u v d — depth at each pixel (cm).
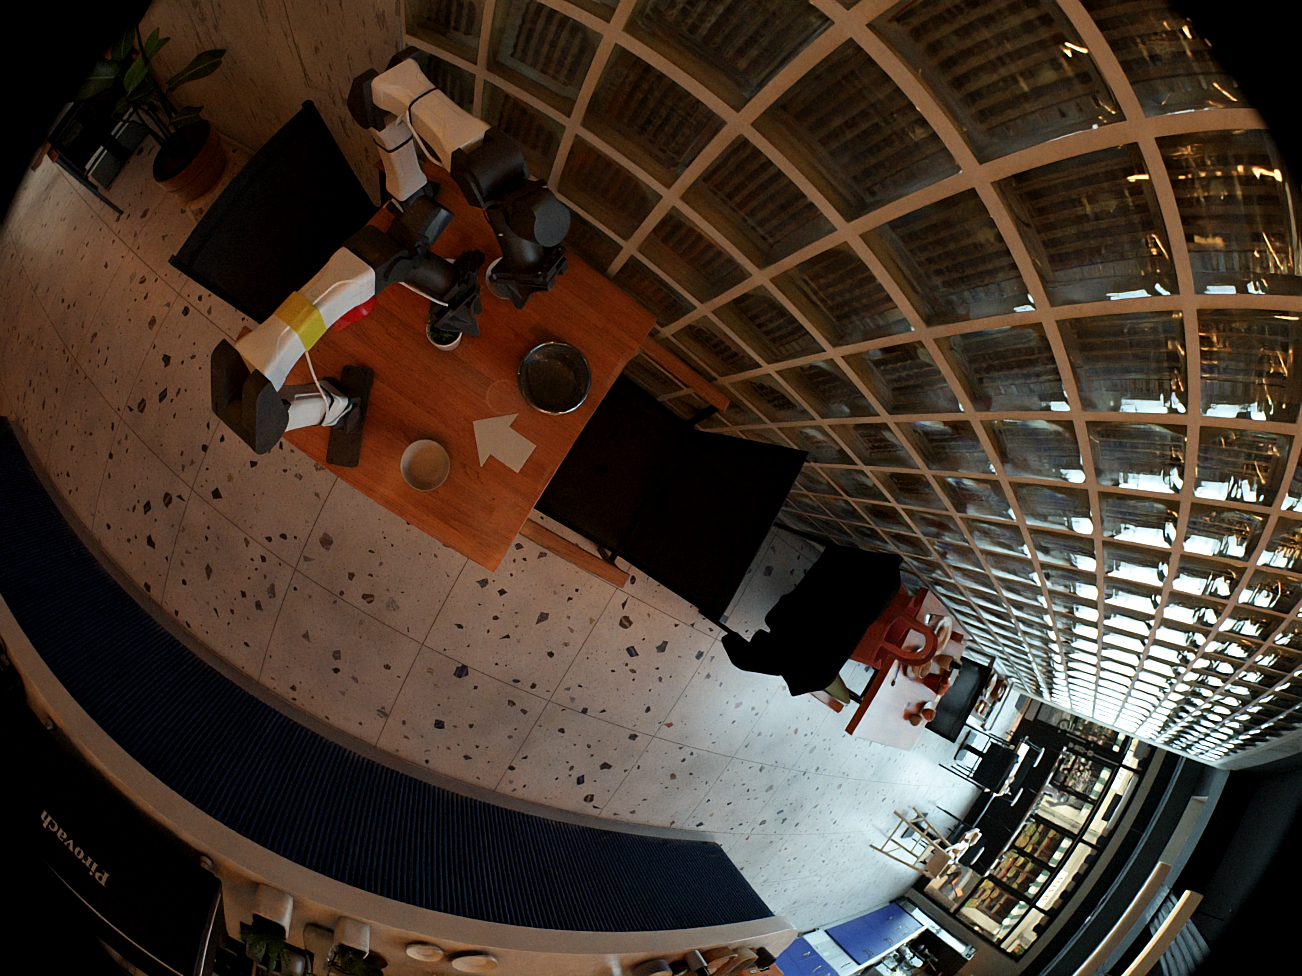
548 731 168.8
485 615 154.0
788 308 66.8
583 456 119.6
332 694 129.2
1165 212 12.3
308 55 33.5
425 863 97.2
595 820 181.5
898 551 146.1
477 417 79.2
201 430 98.3
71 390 52.9
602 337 87.4
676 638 189.2
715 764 209.5
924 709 162.9
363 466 70.8
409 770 139.9
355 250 36.8
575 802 177.7
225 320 96.9
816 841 270.5
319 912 52.2
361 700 134.6
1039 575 87.9
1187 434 26.0
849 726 143.9
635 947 98.4
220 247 47.7
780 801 239.0
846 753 260.7
